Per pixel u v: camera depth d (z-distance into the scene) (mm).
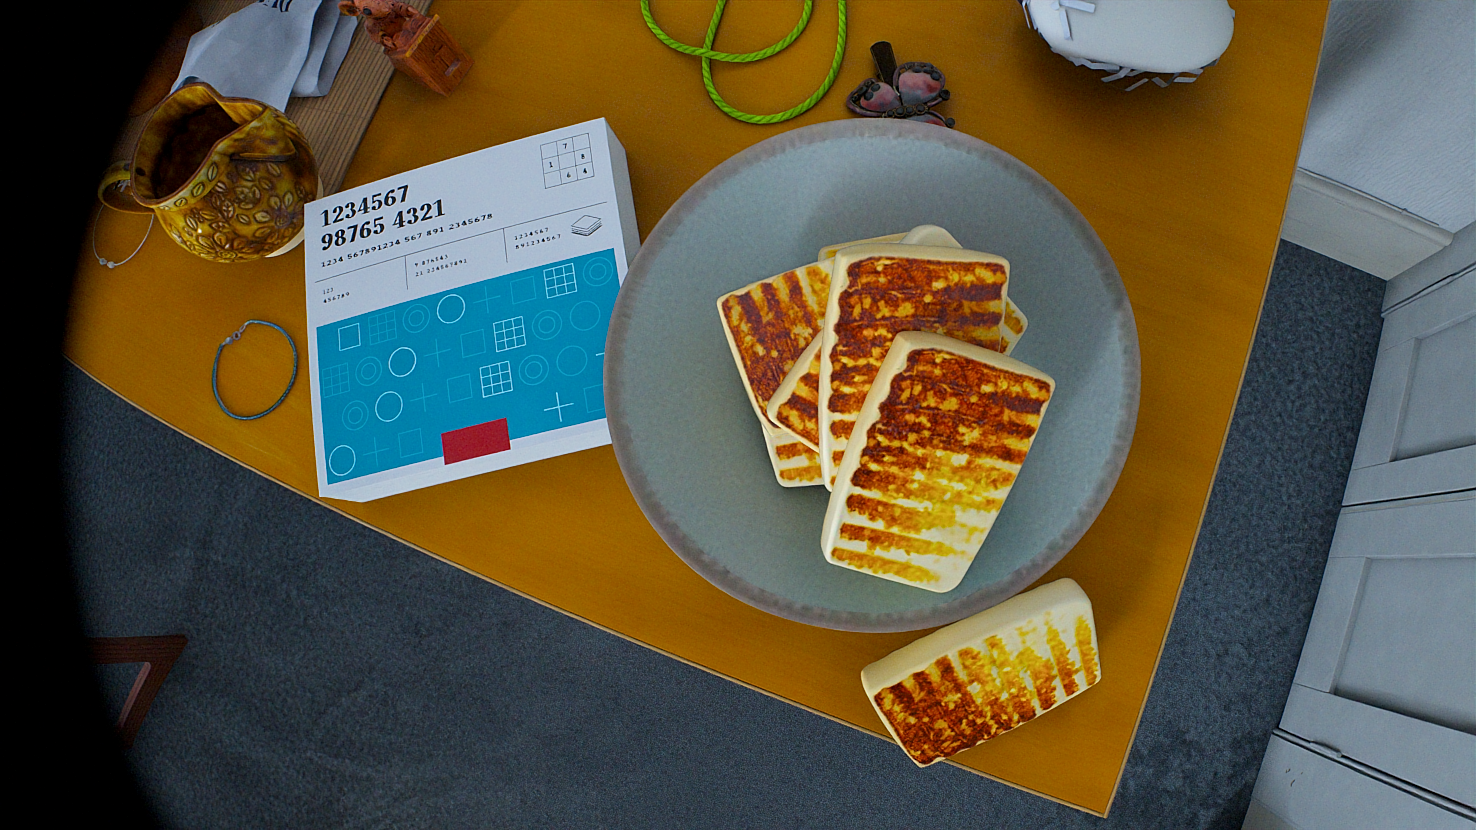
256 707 1064
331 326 364
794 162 367
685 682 1074
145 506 1117
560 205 373
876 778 1051
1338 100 873
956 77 422
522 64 426
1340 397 1140
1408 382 1032
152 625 1083
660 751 1058
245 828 1030
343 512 382
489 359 360
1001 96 420
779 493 358
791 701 366
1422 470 926
